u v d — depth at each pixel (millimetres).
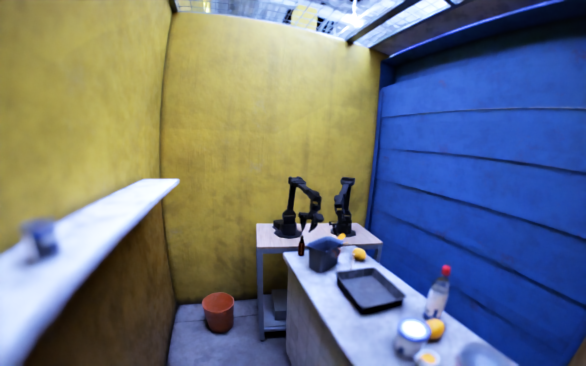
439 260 1616
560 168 814
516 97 981
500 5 919
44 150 380
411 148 1844
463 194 1407
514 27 970
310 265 1218
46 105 362
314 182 2143
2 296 160
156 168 1512
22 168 306
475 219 1329
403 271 1999
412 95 1766
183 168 1682
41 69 312
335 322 822
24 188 316
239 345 1582
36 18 238
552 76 765
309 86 1900
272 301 1914
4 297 160
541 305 885
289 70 1800
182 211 1755
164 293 1552
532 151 946
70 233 398
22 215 309
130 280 953
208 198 1816
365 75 2067
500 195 1154
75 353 420
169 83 1475
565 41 730
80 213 535
